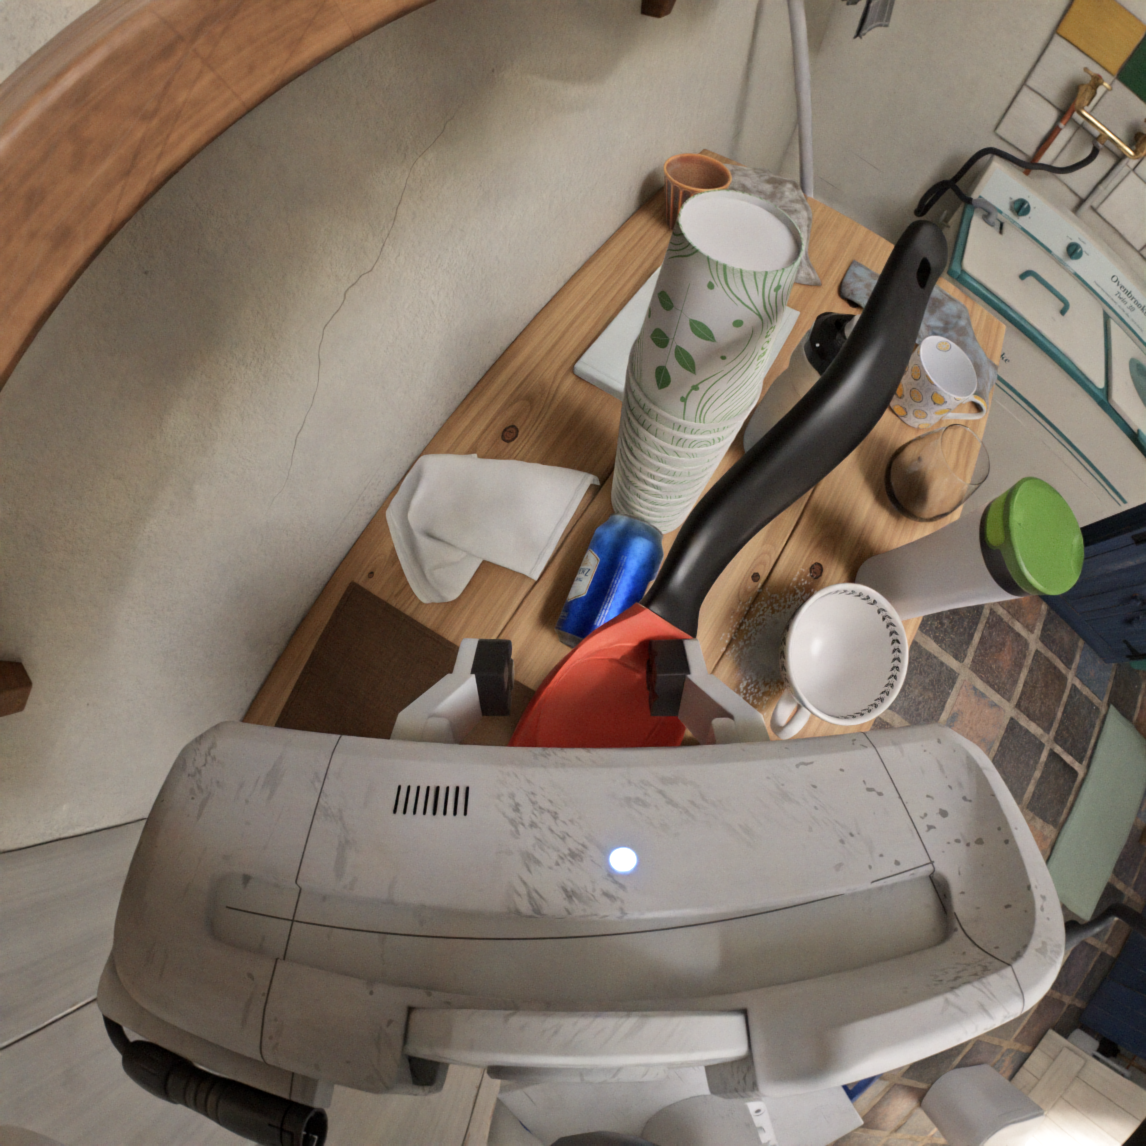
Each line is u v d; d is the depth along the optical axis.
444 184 0.303
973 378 0.432
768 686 0.455
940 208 0.899
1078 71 0.353
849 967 0.062
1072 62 0.347
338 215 0.249
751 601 0.473
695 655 0.141
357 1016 0.055
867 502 0.490
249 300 0.235
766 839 0.084
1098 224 0.597
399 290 0.343
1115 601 1.000
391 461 0.482
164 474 0.247
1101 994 0.861
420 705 0.124
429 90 0.228
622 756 0.103
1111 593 0.995
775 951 0.067
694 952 0.069
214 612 0.354
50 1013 0.126
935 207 0.907
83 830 0.281
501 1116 0.841
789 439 0.138
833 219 0.580
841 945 0.065
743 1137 0.321
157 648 0.307
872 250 0.567
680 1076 0.403
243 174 0.177
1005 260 0.680
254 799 0.089
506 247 0.421
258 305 0.243
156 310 0.185
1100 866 1.040
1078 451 0.759
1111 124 0.388
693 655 0.141
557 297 0.554
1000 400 0.840
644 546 0.422
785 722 0.413
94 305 0.151
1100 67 0.308
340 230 0.258
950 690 1.245
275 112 0.165
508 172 0.348
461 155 0.294
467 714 0.138
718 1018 0.053
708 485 0.498
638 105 0.416
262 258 0.224
